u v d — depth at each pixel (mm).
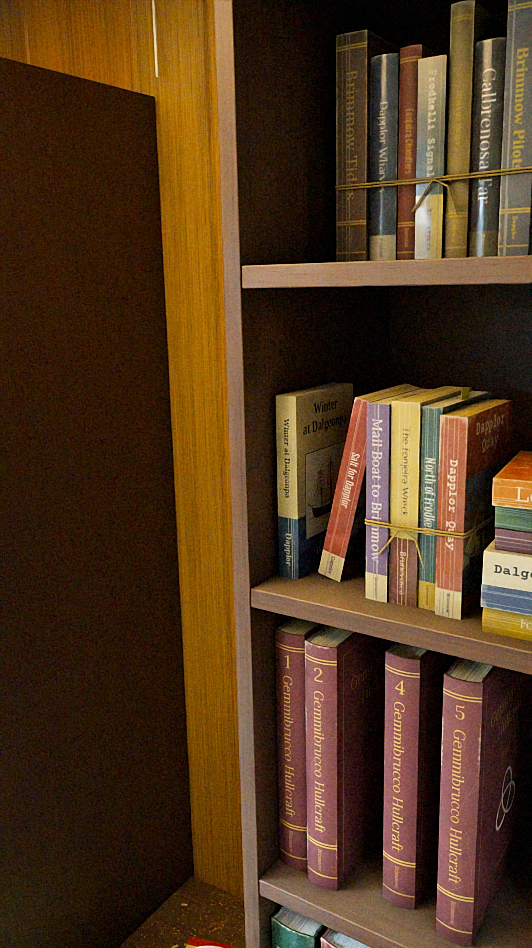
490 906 776
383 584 705
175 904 1290
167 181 1095
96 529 1073
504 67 676
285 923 839
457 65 690
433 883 809
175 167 1083
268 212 706
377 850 858
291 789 812
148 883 1252
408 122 725
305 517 765
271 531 768
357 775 813
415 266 597
